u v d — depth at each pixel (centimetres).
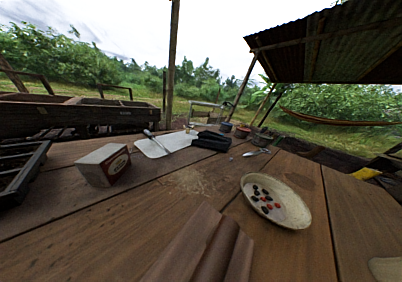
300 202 19.3
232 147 44.9
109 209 15.7
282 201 21.6
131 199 17.6
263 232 16.0
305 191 25.9
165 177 23.2
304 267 13.1
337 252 15.1
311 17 111.9
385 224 20.6
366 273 13.5
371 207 24.3
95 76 745.1
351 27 107.4
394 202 27.1
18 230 12.3
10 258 10.5
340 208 22.6
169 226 14.9
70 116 98.9
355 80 204.3
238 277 10.8
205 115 435.6
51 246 11.6
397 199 29.5
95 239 12.6
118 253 11.8
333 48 144.8
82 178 19.9
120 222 14.5
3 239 11.6
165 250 11.8
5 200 13.1
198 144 39.2
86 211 15.1
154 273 10.2
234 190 22.8
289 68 224.5
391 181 146.6
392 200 27.7
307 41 132.3
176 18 101.9
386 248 16.6
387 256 15.6
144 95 966.7
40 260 10.6
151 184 21.0
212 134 49.6
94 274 10.3
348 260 14.4
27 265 10.2
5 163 16.6
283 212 19.3
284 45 148.6
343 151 278.6
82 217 14.4
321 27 116.4
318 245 15.5
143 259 11.7
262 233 15.9
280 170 33.0
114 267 10.9
